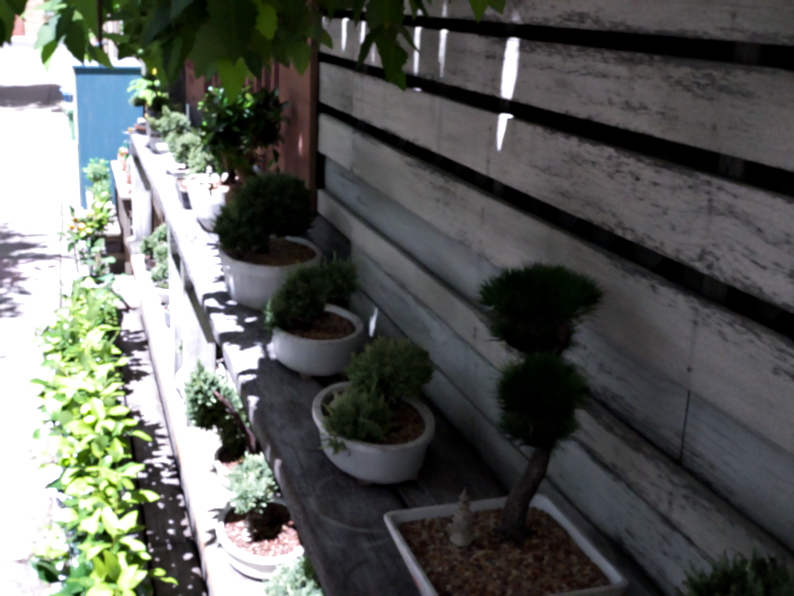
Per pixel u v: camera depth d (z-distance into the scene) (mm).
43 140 11948
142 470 3386
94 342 2810
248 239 2116
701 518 953
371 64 1912
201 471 2594
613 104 1071
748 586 661
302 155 2439
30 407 4359
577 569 1021
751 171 902
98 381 2578
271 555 2112
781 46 874
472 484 1391
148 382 4149
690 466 1003
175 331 3143
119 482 2156
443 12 1534
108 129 7499
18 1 1638
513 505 1075
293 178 2171
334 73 2186
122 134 7540
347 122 2319
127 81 7443
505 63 1329
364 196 2080
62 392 2664
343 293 1797
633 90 1032
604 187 1099
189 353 2791
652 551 1046
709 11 902
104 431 2425
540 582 999
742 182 892
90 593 1857
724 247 900
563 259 1198
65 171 7637
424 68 1629
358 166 2041
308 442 1501
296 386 1715
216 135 2368
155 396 4009
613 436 1107
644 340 1035
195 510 2405
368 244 2000
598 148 1107
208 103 2385
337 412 1361
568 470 1220
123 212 6306
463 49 1466
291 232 2236
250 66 1458
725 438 945
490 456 1460
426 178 1648
